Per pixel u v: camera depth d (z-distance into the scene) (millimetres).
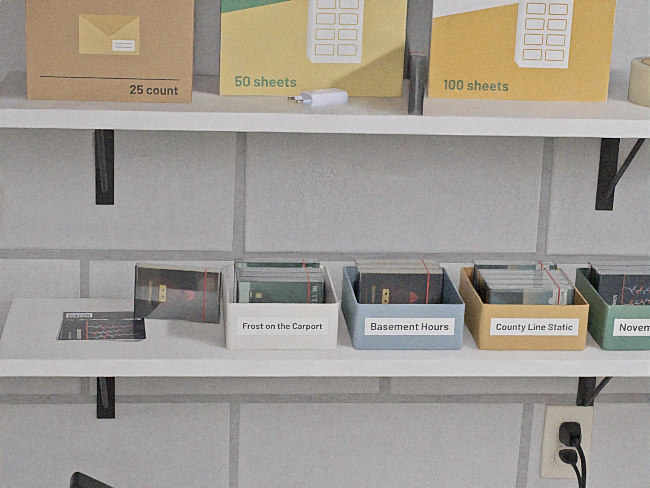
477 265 1952
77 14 1702
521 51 1816
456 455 2109
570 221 2019
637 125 1756
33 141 1918
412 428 2090
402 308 1829
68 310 1935
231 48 1778
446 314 1837
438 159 1976
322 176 1967
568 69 1827
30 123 1687
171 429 2055
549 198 2008
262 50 1784
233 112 1707
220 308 1910
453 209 1999
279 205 1973
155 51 1721
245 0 1764
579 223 2021
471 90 1827
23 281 1971
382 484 2111
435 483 2119
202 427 2059
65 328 1867
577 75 1830
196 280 1894
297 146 1952
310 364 1807
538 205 2009
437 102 1804
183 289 1898
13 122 1685
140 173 1944
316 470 2095
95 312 1926
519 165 1990
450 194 1992
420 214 1996
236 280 1851
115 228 1962
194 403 2047
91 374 1784
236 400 2053
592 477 2139
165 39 1718
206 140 1939
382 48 1804
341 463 2095
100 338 1839
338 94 1766
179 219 1967
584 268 1995
